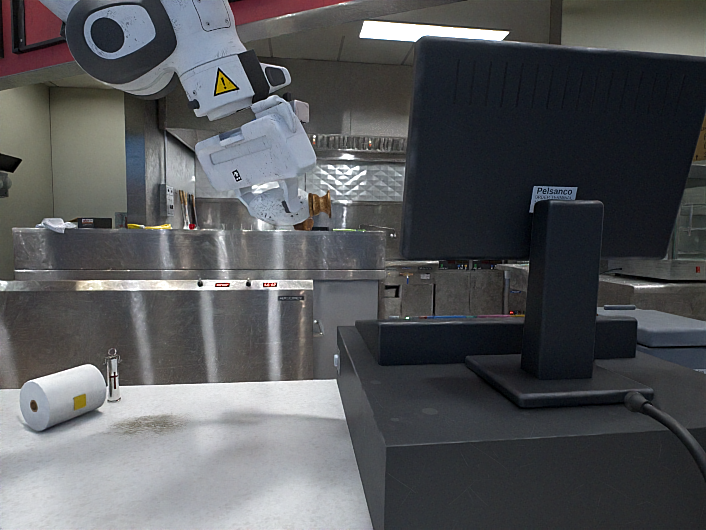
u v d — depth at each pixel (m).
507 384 0.400
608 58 0.399
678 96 0.418
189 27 0.442
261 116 0.480
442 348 0.507
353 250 2.577
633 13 2.581
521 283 3.255
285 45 3.523
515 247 0.450
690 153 0.439
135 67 0.438
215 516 0.383
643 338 0.595
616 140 0.425
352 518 0.382
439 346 0.506
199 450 0.499
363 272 2.591
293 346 1.870
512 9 2.917
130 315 1.773
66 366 1.756
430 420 0.350
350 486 0.431
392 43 3.466
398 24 3.129
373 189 5.355
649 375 0.469
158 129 3.754
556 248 0.399
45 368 1.746
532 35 3.293
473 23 3.120
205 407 0.623
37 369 1.743
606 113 0.415
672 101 0.419
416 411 0.368
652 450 0.335
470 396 0.404
